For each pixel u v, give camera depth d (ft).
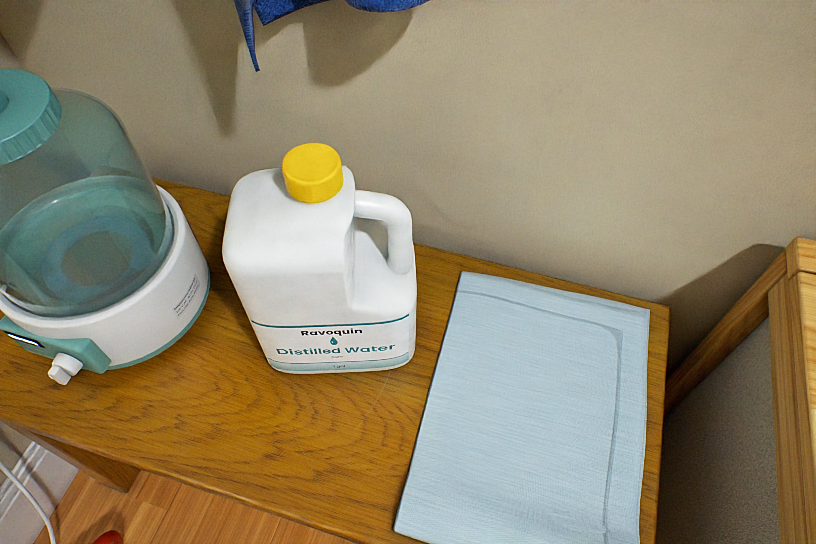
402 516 1.816
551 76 1.729
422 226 2.493
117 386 2.095
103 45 2.193
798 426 1.564
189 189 2.637
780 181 1.782
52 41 2.260
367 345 1.943
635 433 1.995
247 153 2.453
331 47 1.885
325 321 1.799
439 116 1.980
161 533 3.211
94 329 1.859
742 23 1.450
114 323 1.875
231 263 1.580
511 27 1.643
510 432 1.997
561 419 2.025
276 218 1.561
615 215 2.103
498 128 1.945
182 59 2.128
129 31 2.096
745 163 1.768
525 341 2.197
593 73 1.681
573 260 2.374
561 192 2.092
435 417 2.029
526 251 2.418
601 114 1.782
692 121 1.709
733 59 1.528
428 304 2.302
